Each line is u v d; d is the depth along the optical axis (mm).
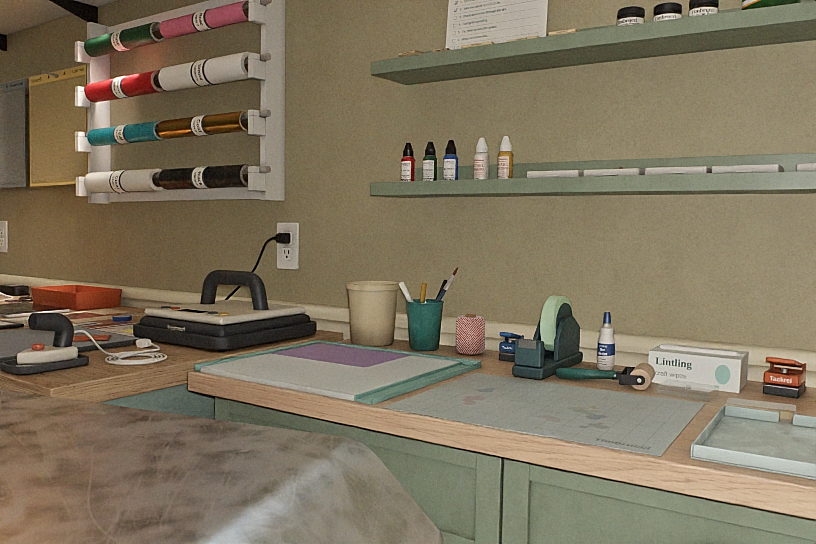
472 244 1429
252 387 1063
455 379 1114
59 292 1948
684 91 1187
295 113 1676
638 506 799
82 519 399
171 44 1916
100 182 1954
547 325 1180
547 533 864
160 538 377
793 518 702
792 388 1003
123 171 1912
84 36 2145
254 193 1748
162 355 1274
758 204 1132
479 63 1285
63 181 2161
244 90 1767
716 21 1036
